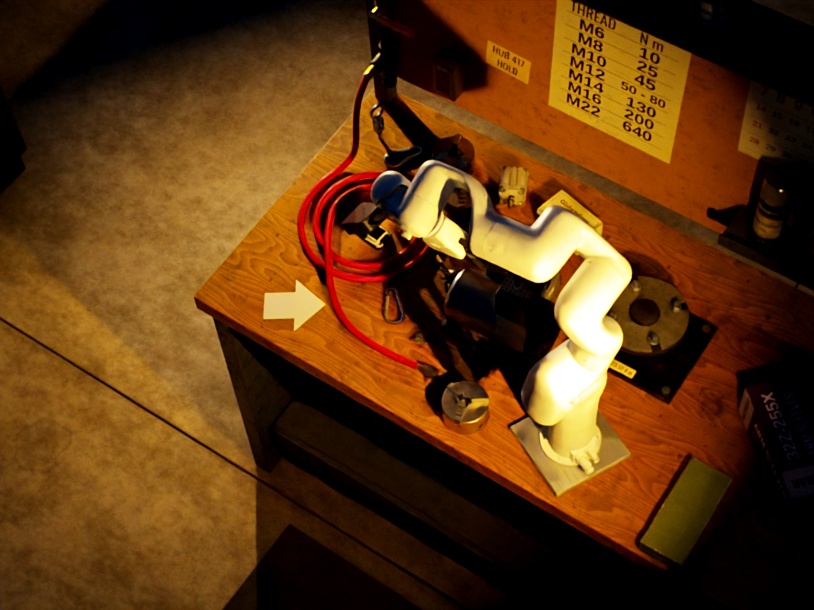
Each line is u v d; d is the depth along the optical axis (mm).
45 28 5011
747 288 3285
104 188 4627
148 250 4490
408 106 3620
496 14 3139
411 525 3800
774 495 3001
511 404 3159
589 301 2561
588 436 2999
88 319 4366
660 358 3187
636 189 3308
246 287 3358
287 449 3933
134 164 4673
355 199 3475
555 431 2990
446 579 3868
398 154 3541
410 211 2684
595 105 3169
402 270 3343
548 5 3017
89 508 4034
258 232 3439
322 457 3840
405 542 3931
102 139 4735
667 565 2940
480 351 3234
